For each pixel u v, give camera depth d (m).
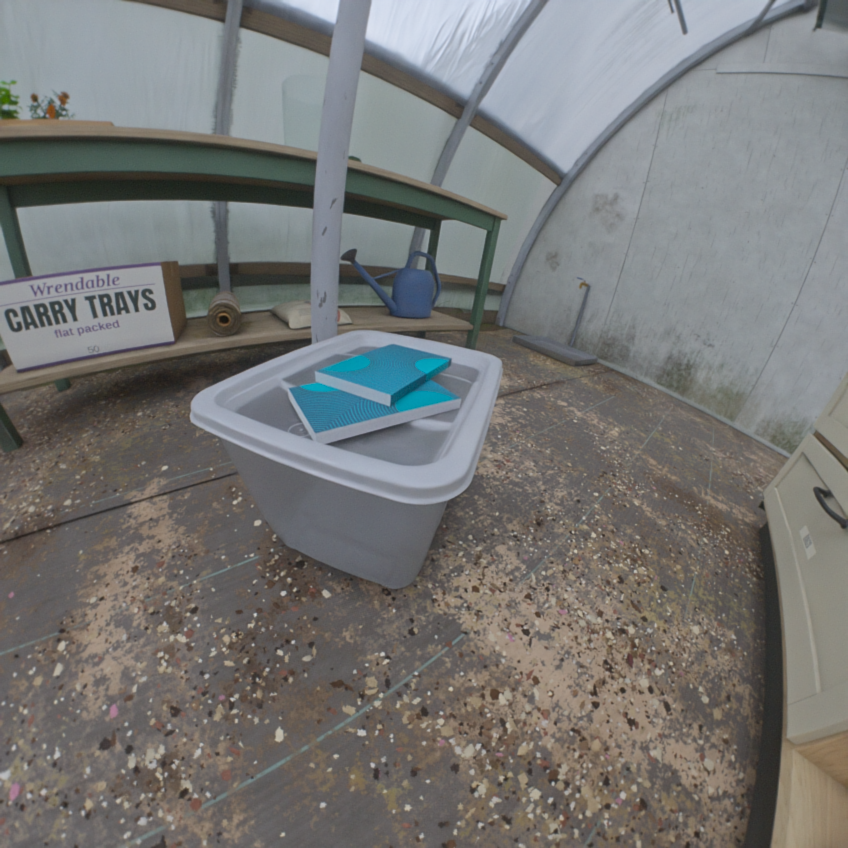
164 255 0.910
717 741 0.227
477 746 0.246
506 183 1.728
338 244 0.493
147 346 0.616
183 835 0.097
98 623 0.226
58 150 0.222
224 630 0.297
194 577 0.344
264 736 0.208
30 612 0.181
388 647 0.342
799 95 0.617
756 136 0.893
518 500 0.662
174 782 0.133
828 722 0.123
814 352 1.079
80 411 0.580
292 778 0.180
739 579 0.498
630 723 0.268
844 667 0.151
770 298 1.197
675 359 1.773
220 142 0.437
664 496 0.759
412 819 0.169
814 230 0.884
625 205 1.666
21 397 0.539
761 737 0.214
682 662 0.342
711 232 1.327
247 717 0.219
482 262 1.309
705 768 0.200
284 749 0.203
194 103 0.571
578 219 1.966
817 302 0.997
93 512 0.353
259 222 1.114
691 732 0.245
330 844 0.134
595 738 0.254
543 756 0.237
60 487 0.362
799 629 0.250
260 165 0.547
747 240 1.186
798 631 0.249
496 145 1.419
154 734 0.162
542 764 0.229
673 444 1.105
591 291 2.103
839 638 0.181
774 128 0.802
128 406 0.665
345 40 0.261
